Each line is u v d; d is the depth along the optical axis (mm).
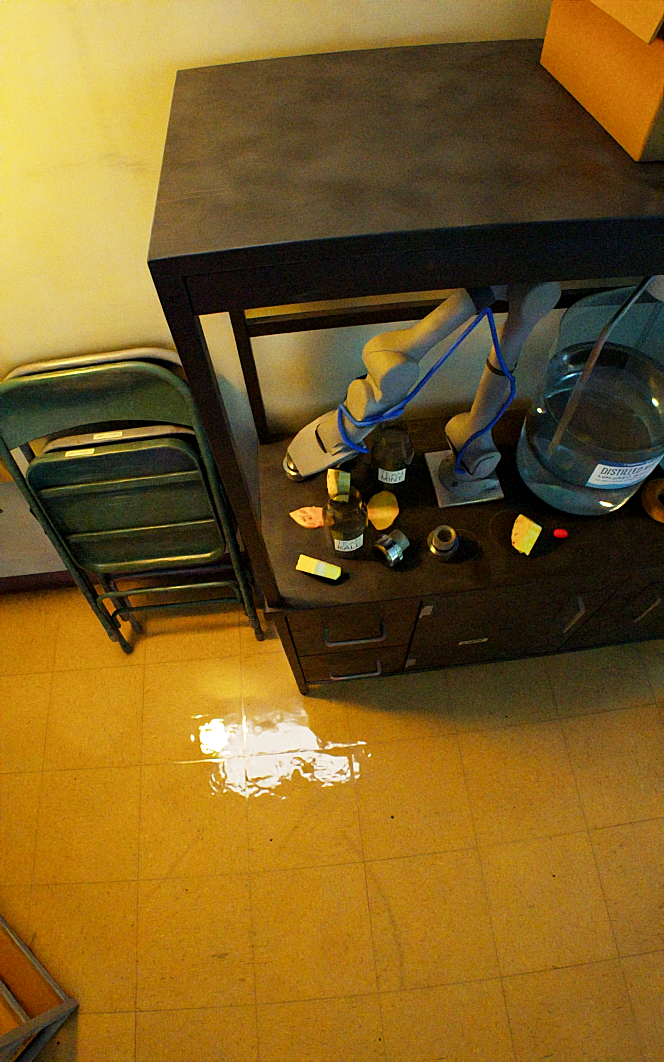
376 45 660
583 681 1621
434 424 1243
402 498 1152
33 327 982
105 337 1022
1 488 1384
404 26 644
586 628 1388
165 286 449
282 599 1056
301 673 1453
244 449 1353
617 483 987
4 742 1623
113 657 1744
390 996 1263
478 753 1541
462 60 599
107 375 1034
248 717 1631
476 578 1054
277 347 1089
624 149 480
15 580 1814
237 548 1438
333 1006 1259
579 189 449
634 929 1295
